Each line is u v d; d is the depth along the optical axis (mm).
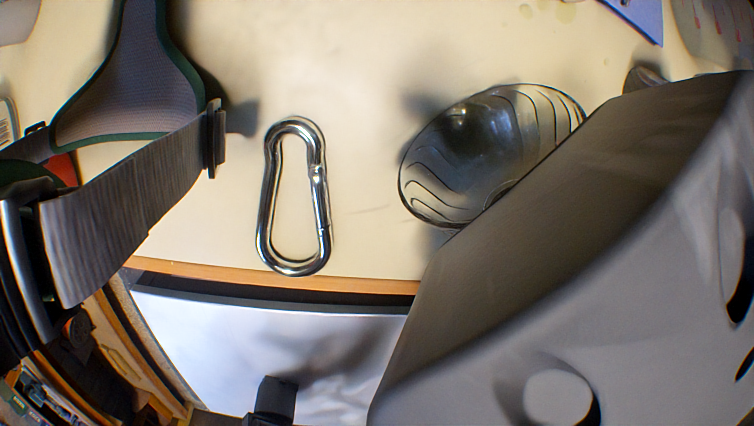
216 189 173
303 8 117
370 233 200
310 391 387
